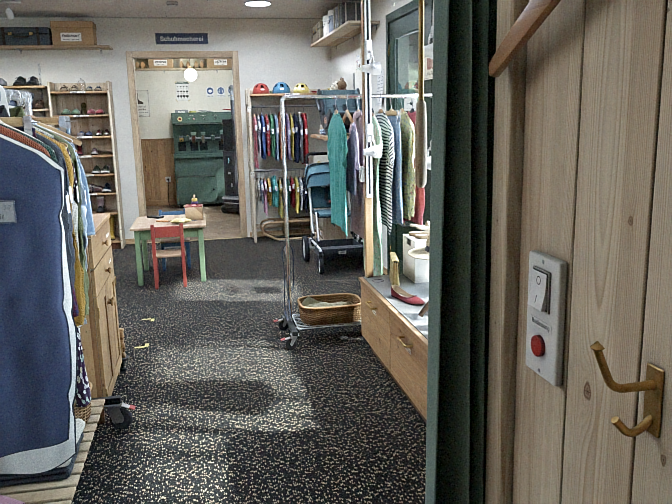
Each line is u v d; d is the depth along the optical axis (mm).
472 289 958
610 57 657
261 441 2907
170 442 2917
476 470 995
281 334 4322
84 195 2695
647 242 621
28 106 2709
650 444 633
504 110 846
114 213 7207
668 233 590
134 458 2787
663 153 590
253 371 3706
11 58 6989
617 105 650
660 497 624
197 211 5888
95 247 3048
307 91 7324
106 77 7205
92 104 7204
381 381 3526
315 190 6478
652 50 596
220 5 6520
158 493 2523
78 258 2331
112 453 2833
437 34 902
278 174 7770
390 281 3744
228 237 7849
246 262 6479
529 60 816
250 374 3664
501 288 887
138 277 5636
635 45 618
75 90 6948
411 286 3671
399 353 3210
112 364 3336
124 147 7379
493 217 898
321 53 7601
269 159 7716
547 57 774
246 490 2529
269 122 7382
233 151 9494
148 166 10734
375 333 3657
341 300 4377
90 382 2834
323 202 6474
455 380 968
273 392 3418
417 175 1011
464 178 907
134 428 3057
